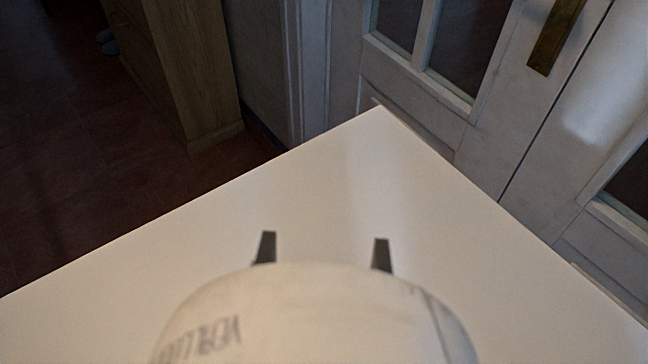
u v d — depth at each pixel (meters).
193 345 0.080
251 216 0.532
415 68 0.962
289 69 1.241
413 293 0.093
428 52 0.926
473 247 0.513
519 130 0.802
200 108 1.635
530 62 0.714
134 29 1.525
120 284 0.472
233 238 0.512
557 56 0.672
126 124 1.847
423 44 0.907
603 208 0.740
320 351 0.074
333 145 0.611
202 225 0.522
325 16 1.119
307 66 1.199
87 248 1.470
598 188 0.719
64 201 1.589
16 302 0.456
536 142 0.783
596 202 0.747
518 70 0.743
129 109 1.906
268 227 0.523
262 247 0.119
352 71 1.161
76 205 1.579
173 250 0.500
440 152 1.036
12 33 2.242
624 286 0.775
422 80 0.946
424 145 0.615
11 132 1.800
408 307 0.087
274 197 0.551
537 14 0.669
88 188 1.629
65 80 2.018
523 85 0.749
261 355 0.073
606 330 0.454
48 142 1.771
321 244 0.510
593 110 0.668
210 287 0.094
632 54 0.587
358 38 1.062
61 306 0.455
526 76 0.736
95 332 0.439
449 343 0.085
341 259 0.498
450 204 0.551
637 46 0.577
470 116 0.879
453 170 0.587
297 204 0.545
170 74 1.460
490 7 2.529
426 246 0.512
